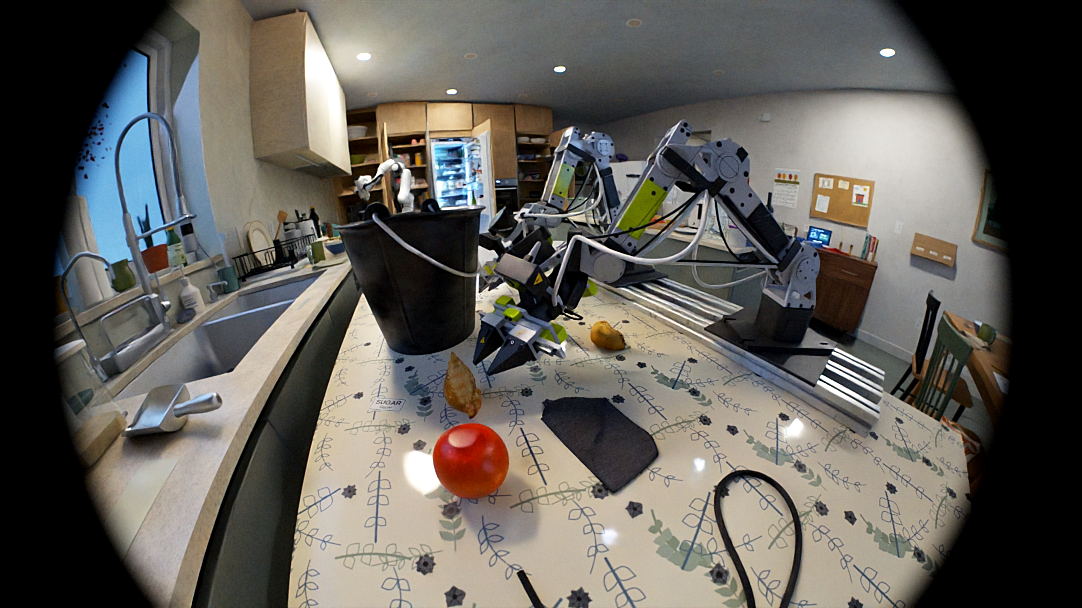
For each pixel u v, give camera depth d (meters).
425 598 0.152
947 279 0.859
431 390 0.415
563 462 0.290
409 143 3.350
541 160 4.012
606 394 0.395
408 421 0.351
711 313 0.542
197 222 0.655
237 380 0.263
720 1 0.889
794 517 0.169
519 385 0.424
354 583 0.151
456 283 0.484
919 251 1.054
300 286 0.858
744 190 0.316
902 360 1.300
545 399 0.393
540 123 3.549
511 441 0.322
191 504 0.102
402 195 2.419
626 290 0.687
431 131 3.002
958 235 0.705
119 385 0.199
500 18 1.339
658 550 0.185
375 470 0.271
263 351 0.338
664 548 0.185
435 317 0.482
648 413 0.351
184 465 0.129
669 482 0.250
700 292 0.659
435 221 0.401
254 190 1.021
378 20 1.110
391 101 2.600
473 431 0.244
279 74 0.867
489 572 0.178
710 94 2.404
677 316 0.550
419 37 1.433
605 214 0.767
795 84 1.546
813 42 0.890
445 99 2.875
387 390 0.412
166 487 0.102
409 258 0.408
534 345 0.372
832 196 1.737
